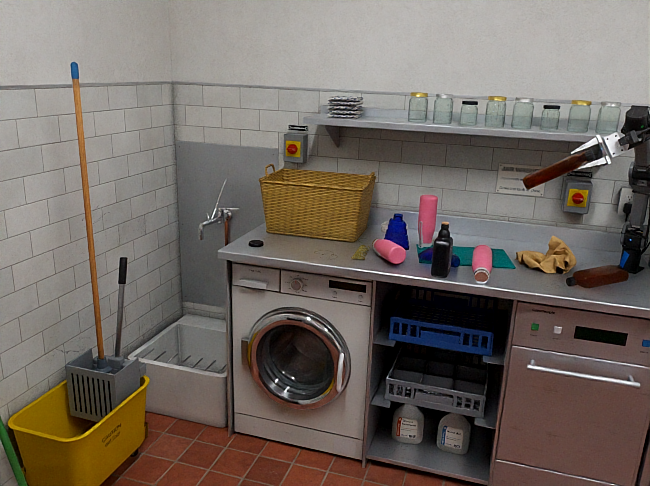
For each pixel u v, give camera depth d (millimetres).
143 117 2695
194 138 2934
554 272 2182
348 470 2440
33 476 2138
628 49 2274
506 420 2186
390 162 2672
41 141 2126
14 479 2199
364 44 2564
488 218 2611
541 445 2172
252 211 2949
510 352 2146
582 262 2322
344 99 2472
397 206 2720
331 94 2666
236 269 2395
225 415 2672
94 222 2457
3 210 2001
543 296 1973
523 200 2545
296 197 2463
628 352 1982
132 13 2535
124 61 2522
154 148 2808
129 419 2306
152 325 2977
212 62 2797
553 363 2072
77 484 2097
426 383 2488
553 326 2033
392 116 2607
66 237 2309
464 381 2433
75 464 2061
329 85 2660
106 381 2251
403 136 2622
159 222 2926
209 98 2850
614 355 1998
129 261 2725
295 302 2361
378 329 2362
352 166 2731
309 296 2331
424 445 2529
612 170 2407
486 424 2273
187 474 2383
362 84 2615
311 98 2699
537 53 2372
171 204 3012
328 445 2510
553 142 2444
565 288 2035
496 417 2277
